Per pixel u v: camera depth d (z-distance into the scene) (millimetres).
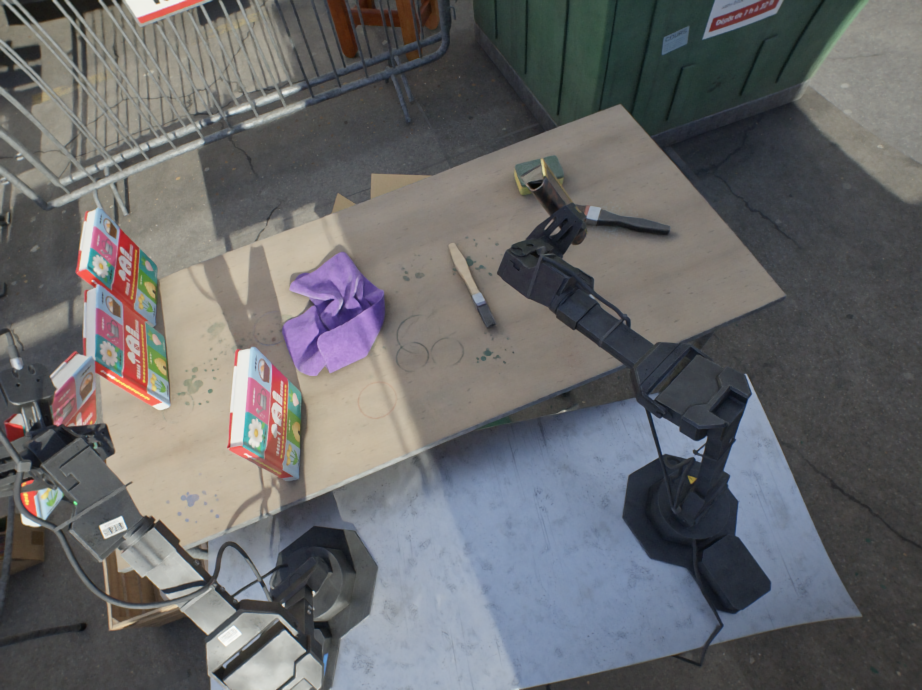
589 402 1652
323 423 914
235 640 534
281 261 1096
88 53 3030
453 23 2670
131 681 1431
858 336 1637
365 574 959
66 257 2245
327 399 935
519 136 2234
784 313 1709
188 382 987
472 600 925
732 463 976
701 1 1535
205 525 856
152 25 3085
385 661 896
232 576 993
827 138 2033
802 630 1293
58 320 2083
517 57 2164
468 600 926
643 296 952
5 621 1555
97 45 3060
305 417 924
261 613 543
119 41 3049
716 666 1282
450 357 943
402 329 984
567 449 1027
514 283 755
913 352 1590
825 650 1271
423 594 939
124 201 2358
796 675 1254
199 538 847
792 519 915
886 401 1531
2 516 1576
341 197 1923
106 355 815
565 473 1006
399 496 1025
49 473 474
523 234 1052
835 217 1856
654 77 1746
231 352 1006
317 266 1079
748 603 819
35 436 526
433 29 2662
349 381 946
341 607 915
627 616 882
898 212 1833
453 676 873
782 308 1718
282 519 1033
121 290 966
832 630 1287
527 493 998
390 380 937
